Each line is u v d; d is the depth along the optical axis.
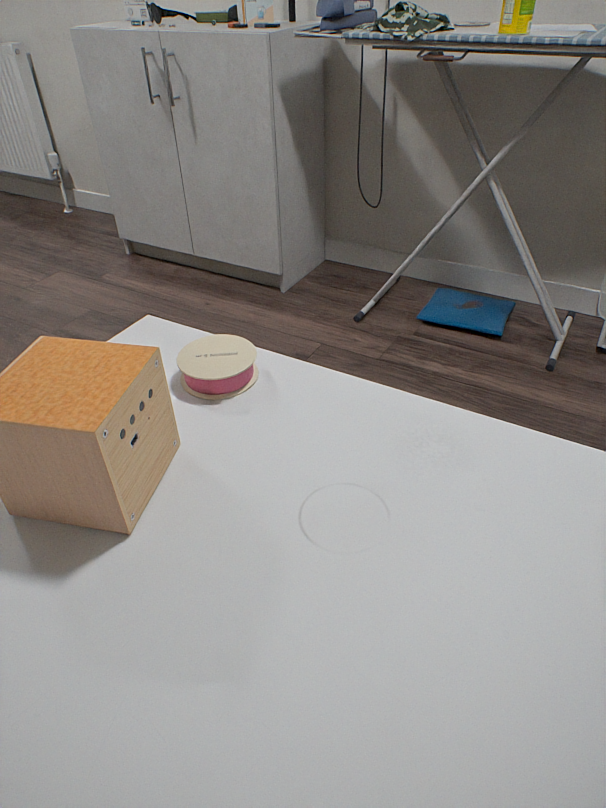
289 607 0.315
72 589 0.329
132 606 0.319
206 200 2.134
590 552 0.338
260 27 1.781
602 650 0.291
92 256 2.549
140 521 0.367
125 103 2.073
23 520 0.371
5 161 3.038
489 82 1.784
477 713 0.269
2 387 0.338
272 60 1.735
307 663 0.290
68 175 2.990
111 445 0.322
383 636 0.300
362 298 2.164
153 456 0.378
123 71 2.000
